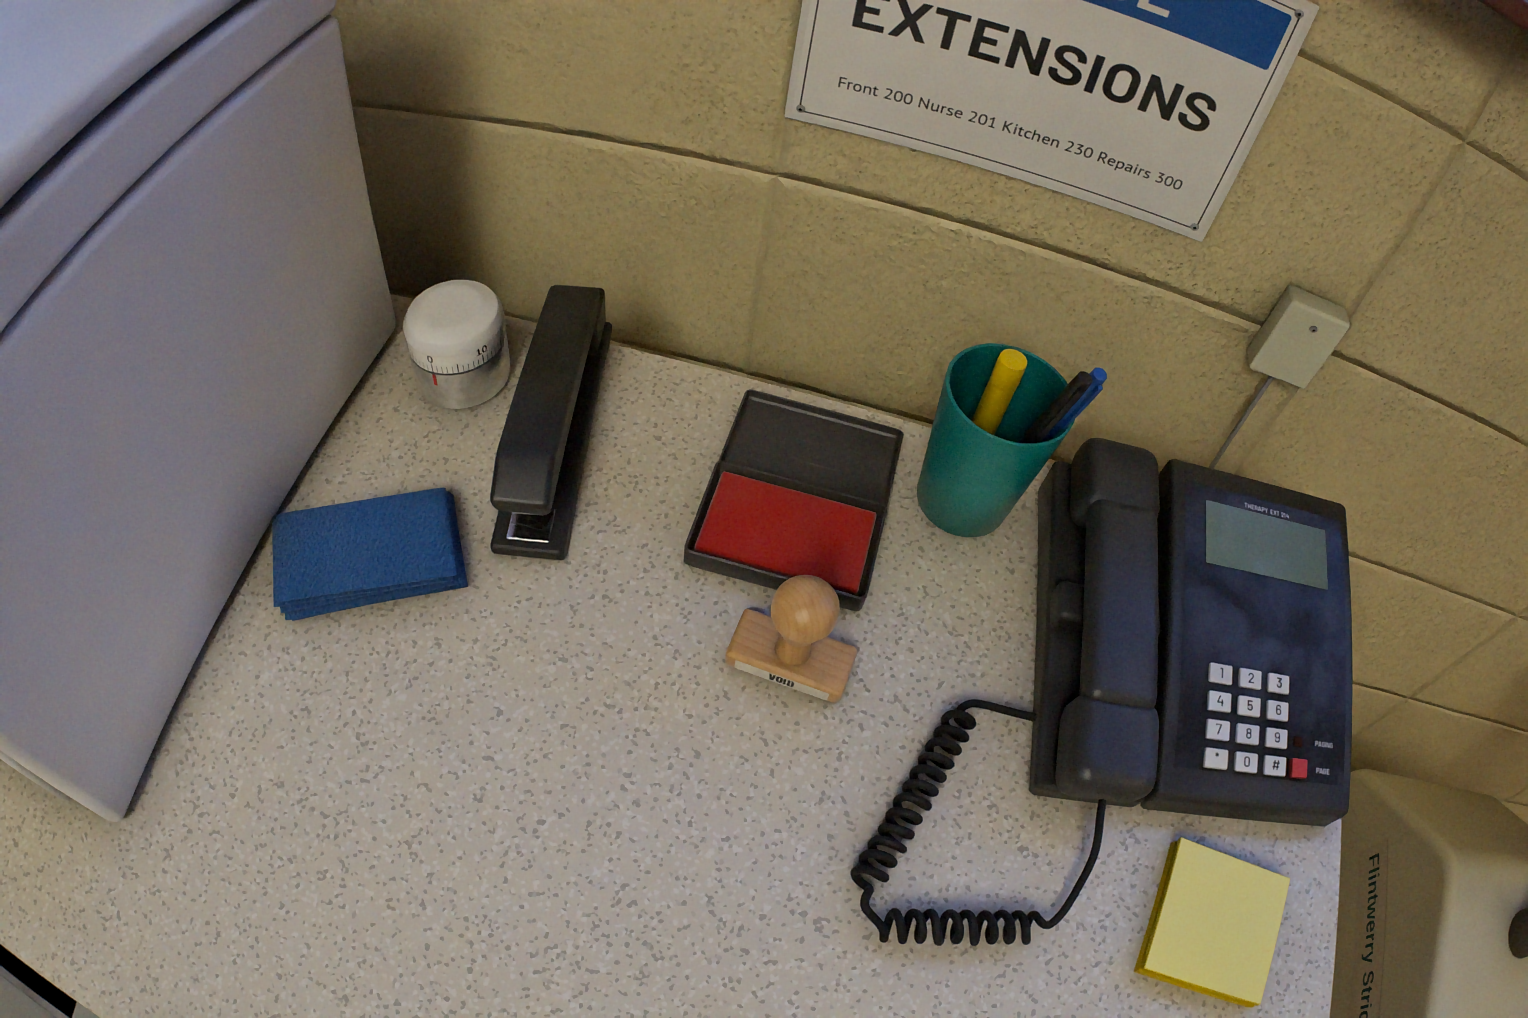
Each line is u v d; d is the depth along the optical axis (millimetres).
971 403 529
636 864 419
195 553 408
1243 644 482
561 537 500
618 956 393
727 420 570
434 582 466
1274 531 510
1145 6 426
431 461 526
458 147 623
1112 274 592
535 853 414
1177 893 427
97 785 346
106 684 348
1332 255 521
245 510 448
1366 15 382
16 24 267
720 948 402
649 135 587
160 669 393
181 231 327
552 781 435
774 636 476
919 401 743
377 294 528
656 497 533
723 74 536
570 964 388
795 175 591
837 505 529
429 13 525
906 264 633
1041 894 434
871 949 410
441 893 396
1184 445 704
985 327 662
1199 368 636
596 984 384
